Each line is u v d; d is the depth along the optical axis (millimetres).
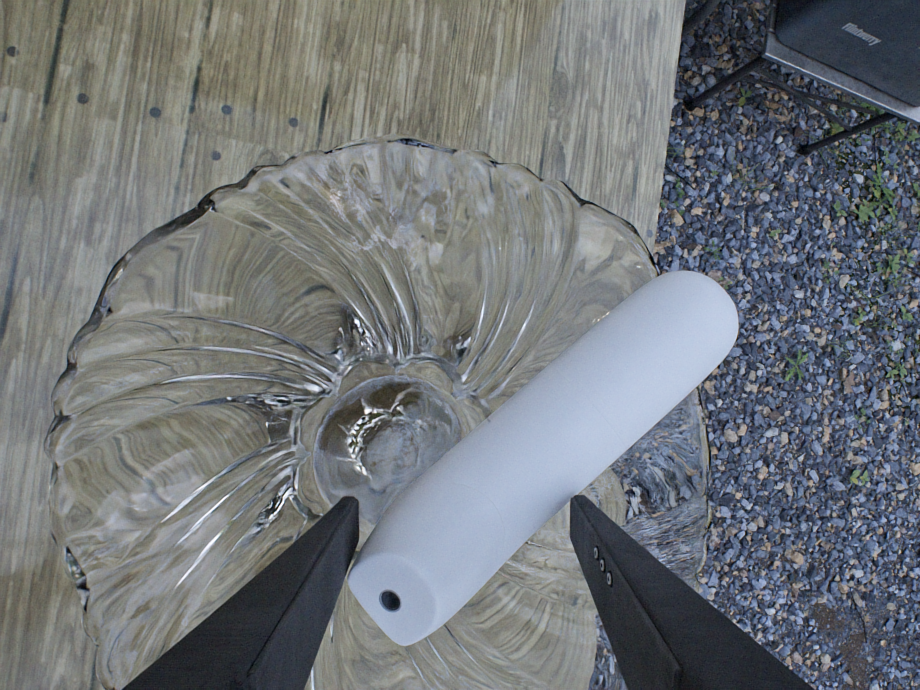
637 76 491
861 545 1723
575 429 172
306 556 131
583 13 478
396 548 152
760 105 1635
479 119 452
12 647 364
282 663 102
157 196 389
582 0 478
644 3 494
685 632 97
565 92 473
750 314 1630
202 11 398
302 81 416
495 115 456
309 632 120
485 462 173
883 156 1767
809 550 1678
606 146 483
